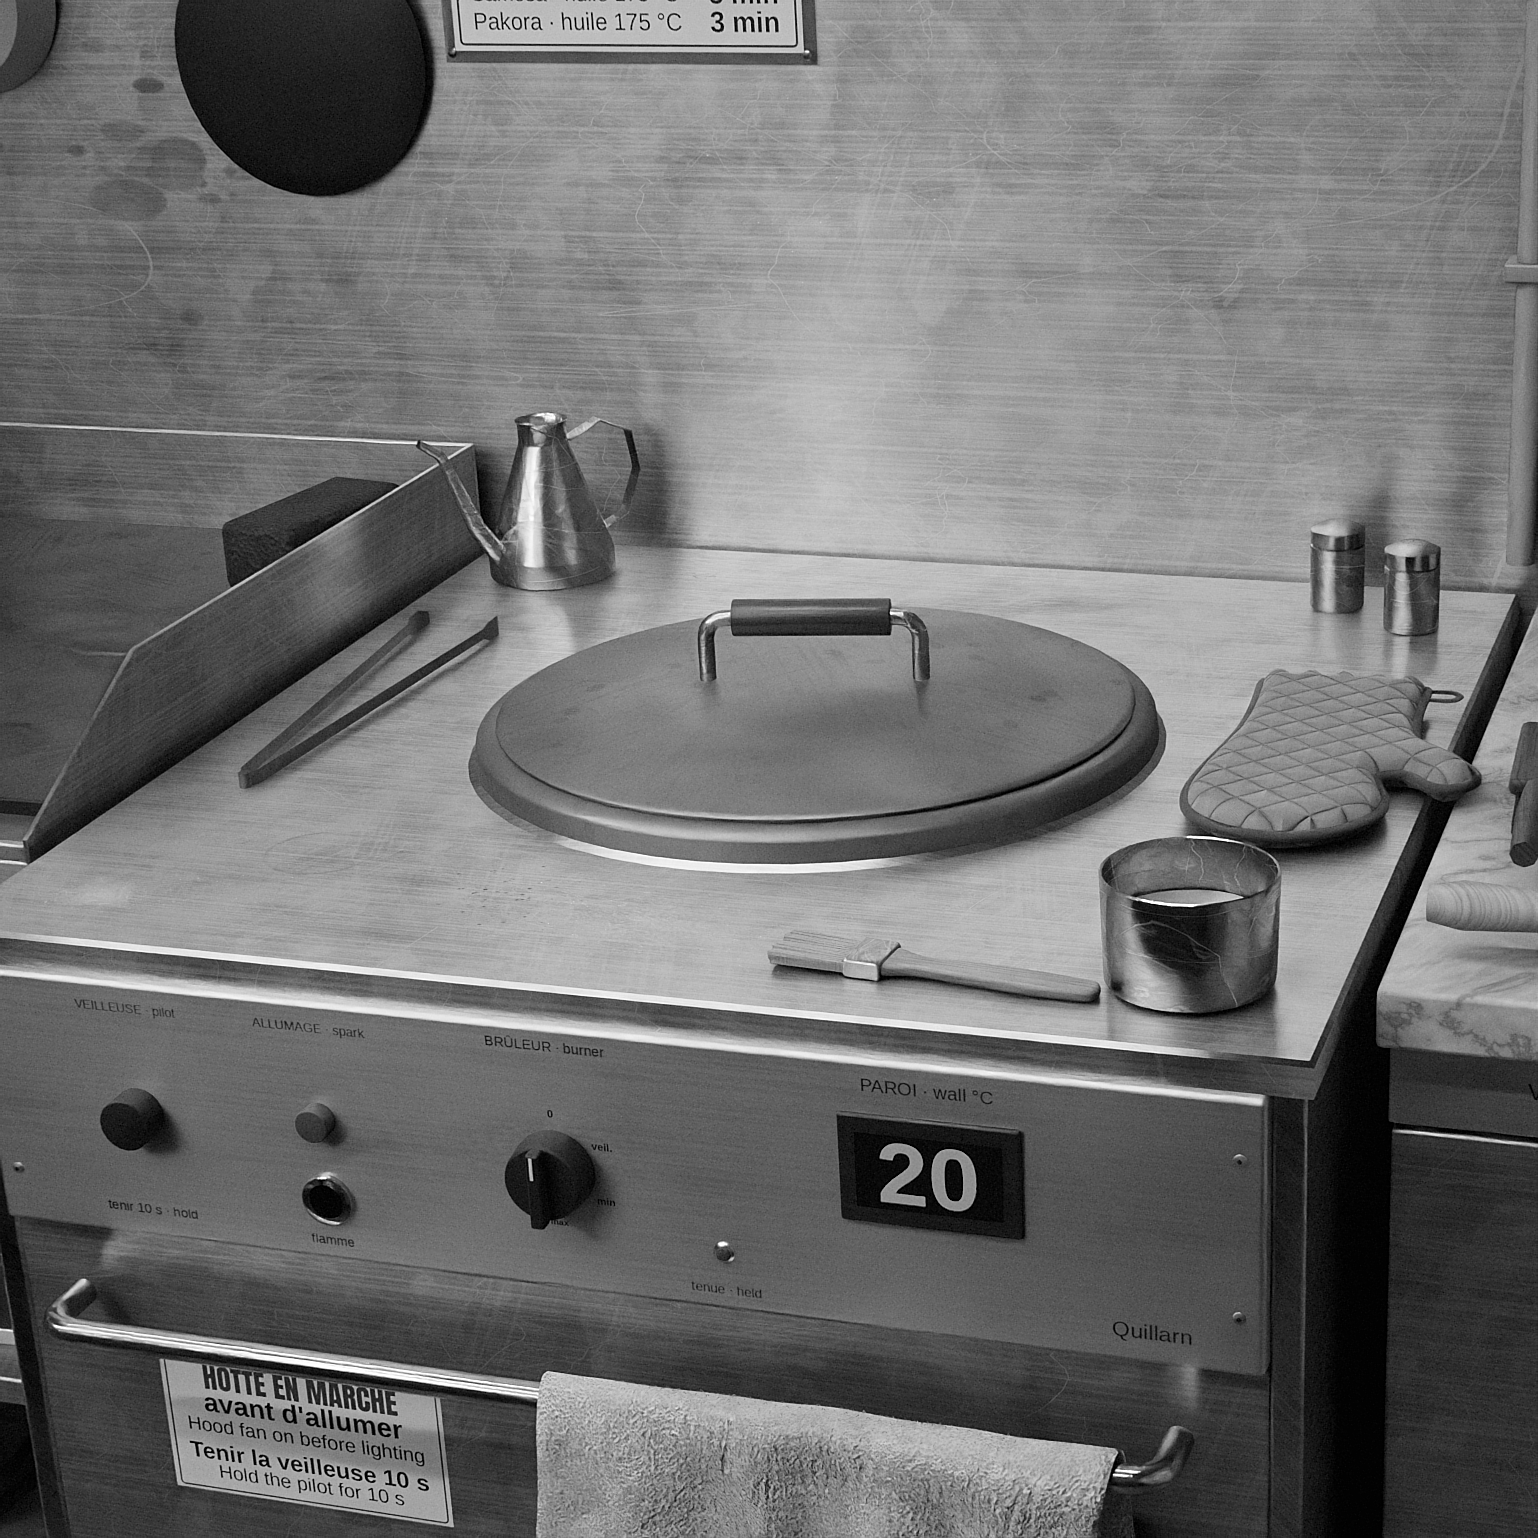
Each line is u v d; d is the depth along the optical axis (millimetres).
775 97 2520
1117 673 2245
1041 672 2228
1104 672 2244
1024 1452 1801
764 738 2106
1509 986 1808
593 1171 1881
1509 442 2449
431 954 1906
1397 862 1985
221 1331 2035
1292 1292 1787
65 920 1976
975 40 2455
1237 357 2488
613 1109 1864
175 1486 2098
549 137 2590
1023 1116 1782
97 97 2700
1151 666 2354
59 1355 2085
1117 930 1785
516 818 2102
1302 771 2061
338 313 2709
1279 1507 1844
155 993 1933
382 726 2292
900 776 2056
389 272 2680
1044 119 2462
